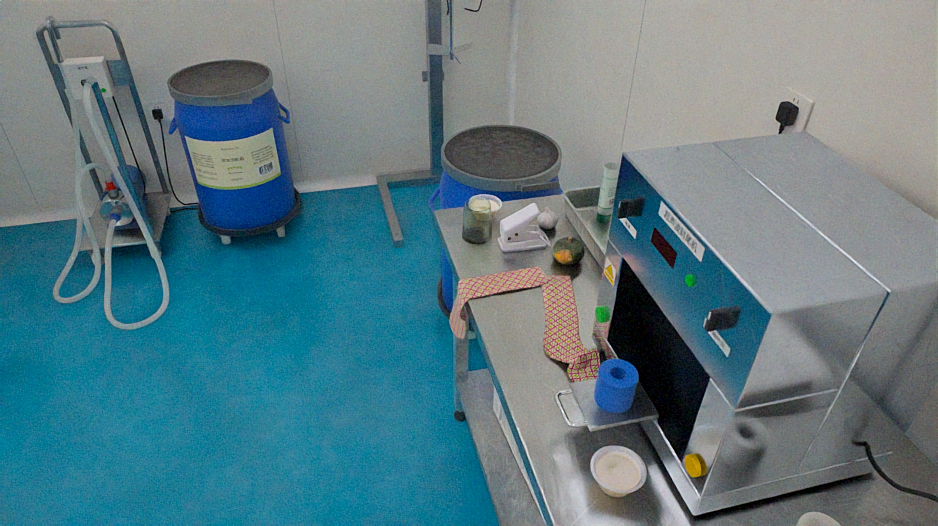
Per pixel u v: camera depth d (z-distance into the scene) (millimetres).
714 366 866
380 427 2055
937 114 1037
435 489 1882
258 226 2709
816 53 1264
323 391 2168
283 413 2092
